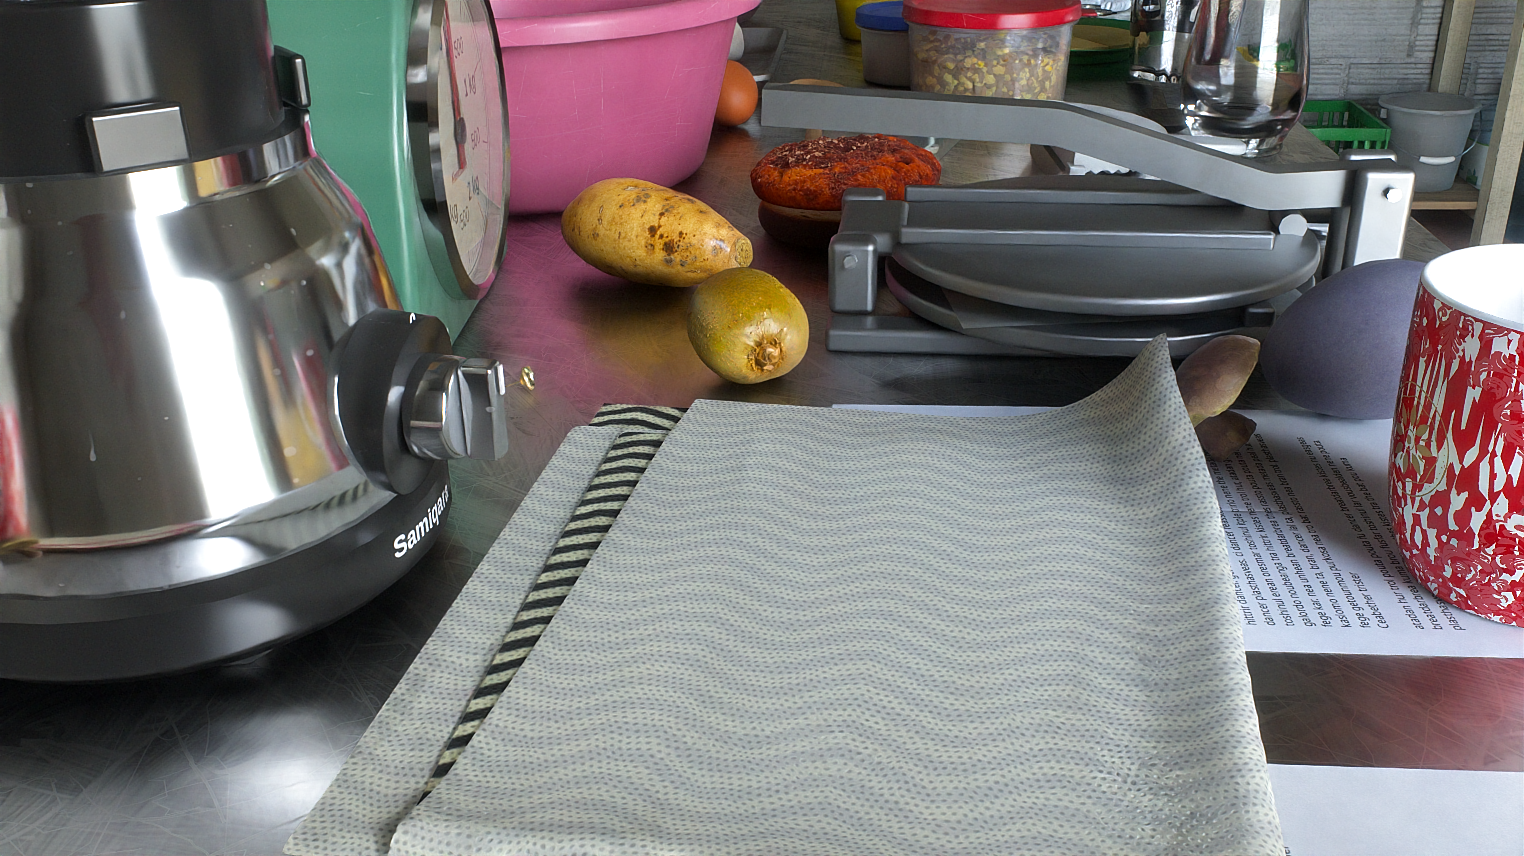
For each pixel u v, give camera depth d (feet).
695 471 1.642
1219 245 1.966
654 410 1.828
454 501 1.618
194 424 1.204
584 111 2.545
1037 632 1.320
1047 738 1.176
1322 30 11.960
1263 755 1.134
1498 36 11.867
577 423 1.806
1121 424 1.619
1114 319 1.901
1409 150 11.213
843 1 4.273
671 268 2.184
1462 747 1.179
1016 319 1.908
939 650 1.298
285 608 1.282
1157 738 1.168
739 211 2.666
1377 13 11.873
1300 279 1.910
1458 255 1.398
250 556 1.260
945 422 1.765
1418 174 11.261
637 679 1.266
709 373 1.948
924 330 1.982
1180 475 1.508
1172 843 1.050
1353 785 1.136
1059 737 1.177
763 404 1.832
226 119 1.237
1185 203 2.164
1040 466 1.630
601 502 1.584
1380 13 11.872
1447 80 11.801
